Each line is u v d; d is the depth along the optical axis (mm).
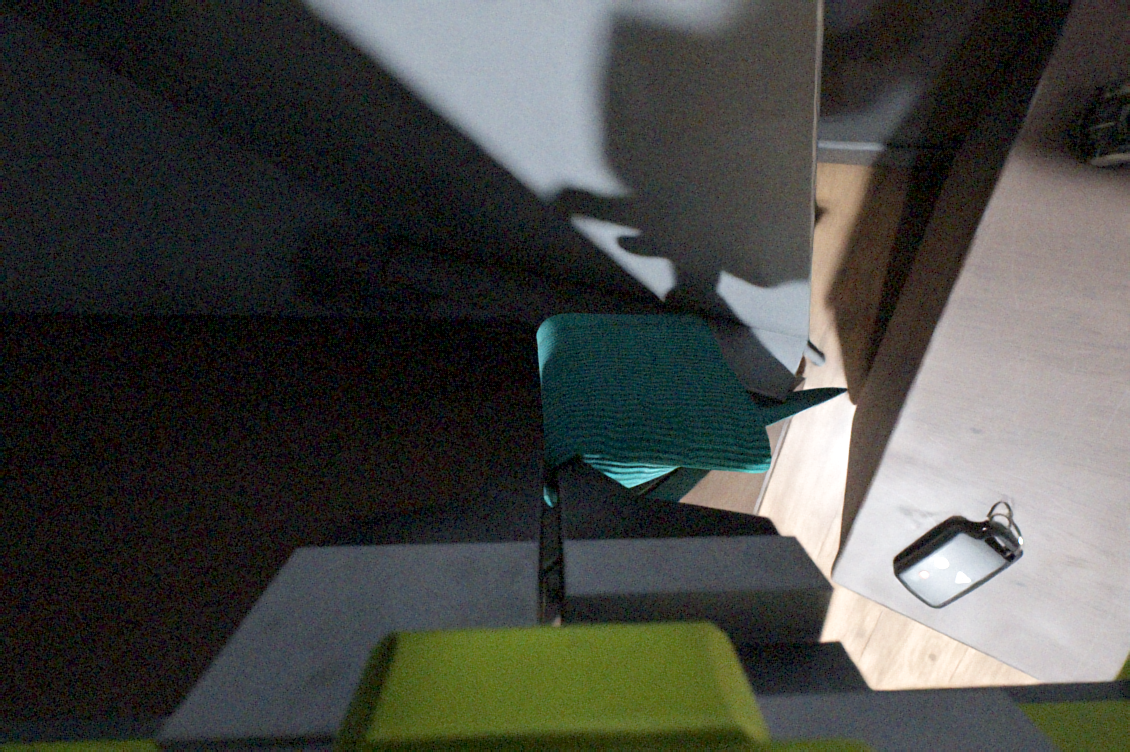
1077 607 285
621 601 62
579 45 138
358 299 587
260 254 479
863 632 1012
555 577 92
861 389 968
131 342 345
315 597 61
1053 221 274
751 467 138
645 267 314
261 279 487
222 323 443
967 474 307
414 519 82
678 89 140
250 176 451
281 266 499
